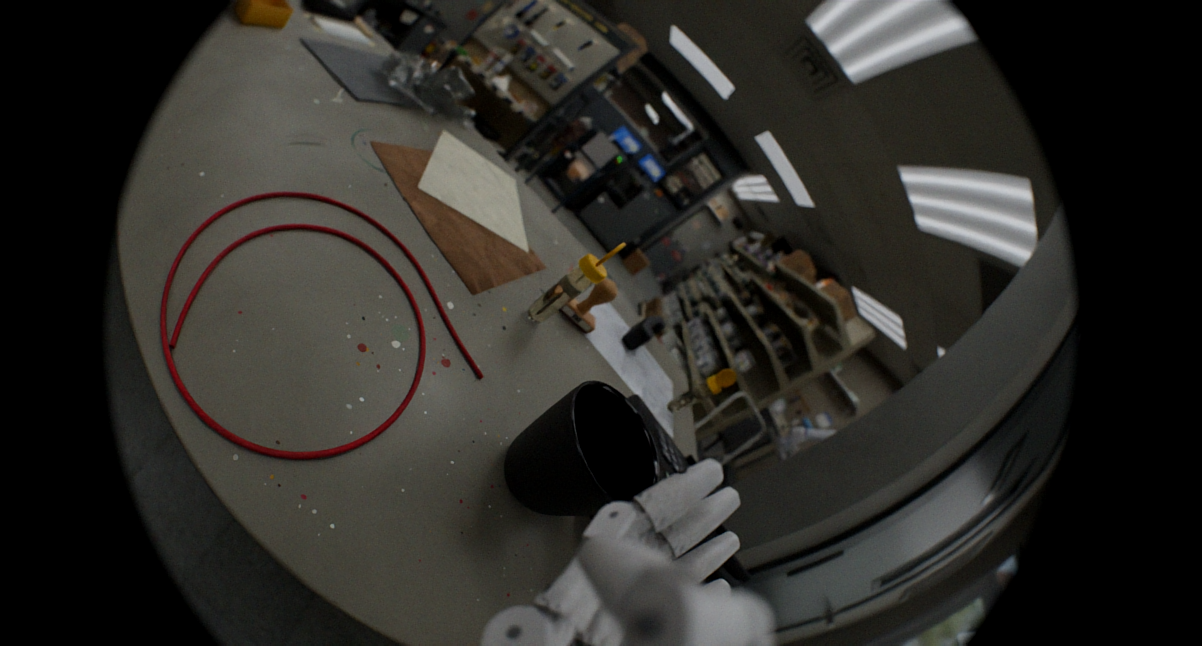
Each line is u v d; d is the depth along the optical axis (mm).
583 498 144
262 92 119
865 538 256
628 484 191
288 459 88
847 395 3294
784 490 325
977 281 854
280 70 141
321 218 165
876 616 705
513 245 392
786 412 4173
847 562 306
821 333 1970
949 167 708
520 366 275
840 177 2030
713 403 2118
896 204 1447
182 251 57
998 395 126
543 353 316
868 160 1471
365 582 83
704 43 2216
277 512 70
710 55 2358
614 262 4783
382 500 119
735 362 1947
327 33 240
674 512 78
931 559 319
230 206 92
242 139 102
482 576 132
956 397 187
